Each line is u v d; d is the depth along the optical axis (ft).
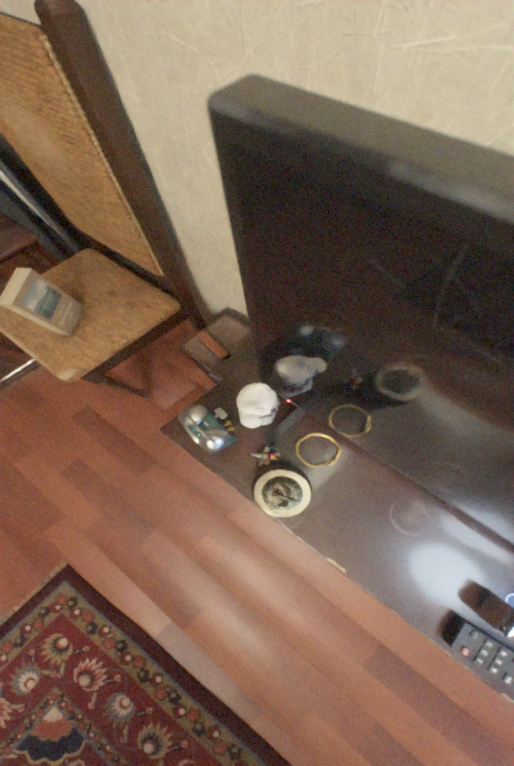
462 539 1.409
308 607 2.938
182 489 3.418
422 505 1.473
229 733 2.596
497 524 1.087
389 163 0.226
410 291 0.323
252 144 0.282
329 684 2.711
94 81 1.115
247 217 0.384
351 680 2.714
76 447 3.664
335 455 1.584
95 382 2.703
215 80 0.920
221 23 0.773
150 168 1.570
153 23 0.882
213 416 1.398
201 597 3.010
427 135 0.232
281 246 0.394
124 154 1.380
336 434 1.626
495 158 0.218
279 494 1.193
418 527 1.437
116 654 2.843
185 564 3.128
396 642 2.804
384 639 2.816
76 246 3.205
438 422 0.592
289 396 1.396
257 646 2.839
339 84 0.733
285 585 3.017
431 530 1.429
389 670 2.729
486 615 1.254
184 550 3.179
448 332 0.343
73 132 1.335
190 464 3.522
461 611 1.305
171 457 3.564
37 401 3.925
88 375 2.548
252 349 2.427
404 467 1.211
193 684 2.733
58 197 2.096
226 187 0.360
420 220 0.247
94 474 3.528
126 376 4.007
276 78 0.809
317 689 2.701
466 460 0.687
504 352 0.318
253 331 0.825
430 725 2.578
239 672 2.772
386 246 0.290
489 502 0.887
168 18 0.843
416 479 1.283
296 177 0.283
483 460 0.623
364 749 2.540
